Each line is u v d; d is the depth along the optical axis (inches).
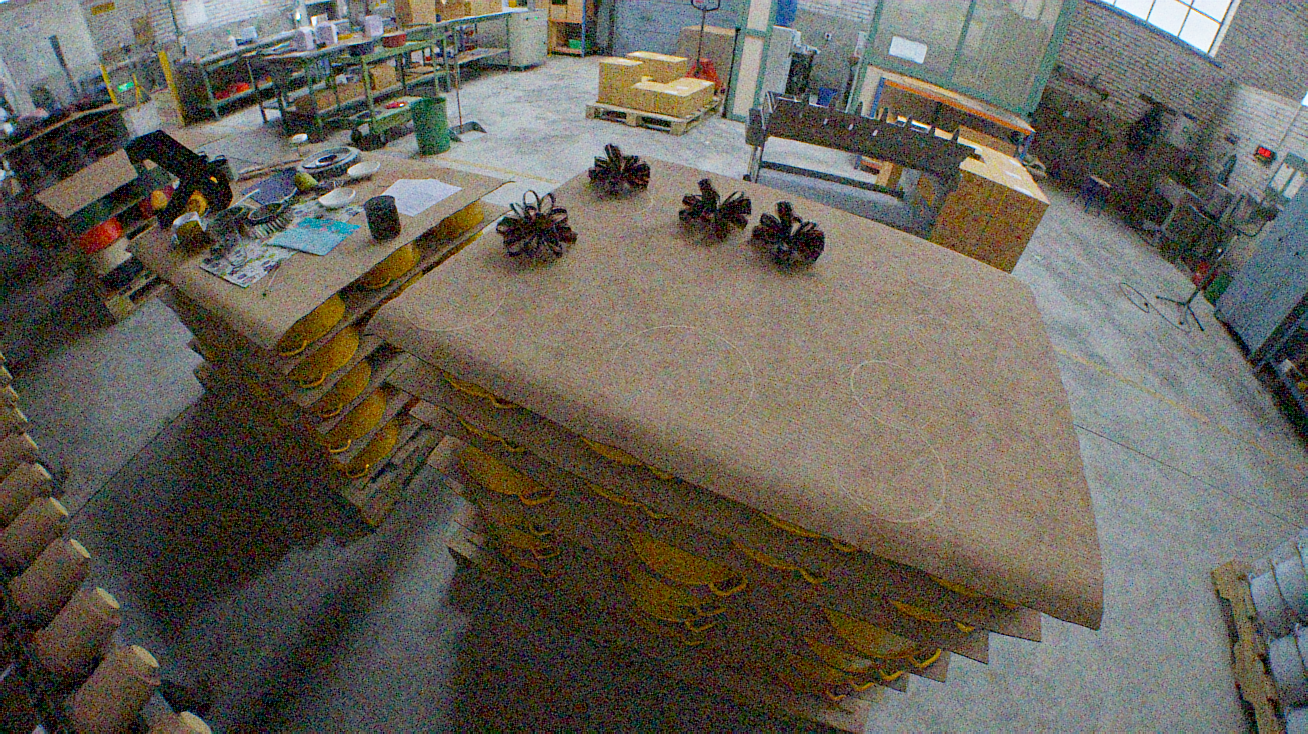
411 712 39.30
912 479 22.45
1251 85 126.31
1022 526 20.58
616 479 26.64
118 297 71.99
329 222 46.80
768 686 40.42
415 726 38.38
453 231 54.67
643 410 24.37
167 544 45.54
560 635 47.45
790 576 27.81
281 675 38.80
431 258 50.96
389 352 52.76
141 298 78.72
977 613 21.67
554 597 45.40
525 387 25.14
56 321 71.45
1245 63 122.68
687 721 42.00
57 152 74.31
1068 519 20.89
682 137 161.42
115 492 48.36
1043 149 208.81
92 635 10.78
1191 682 40.07
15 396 17.58
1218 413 83.93
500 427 28.44
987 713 41.67
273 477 55.79
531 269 32.36
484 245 34.31
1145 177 186.01
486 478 35.30
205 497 51.52
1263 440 77.97
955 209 92.51
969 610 21.82
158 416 59.17
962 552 19.70
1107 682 42.39
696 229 38.23
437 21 170.41
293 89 219.49
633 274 32.82
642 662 45.65
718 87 213.78
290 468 57.24
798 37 221.31
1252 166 121.16
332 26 135.64
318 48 131.26
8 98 207.57
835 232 40.69
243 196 52.19
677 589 34.13
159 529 46.61
